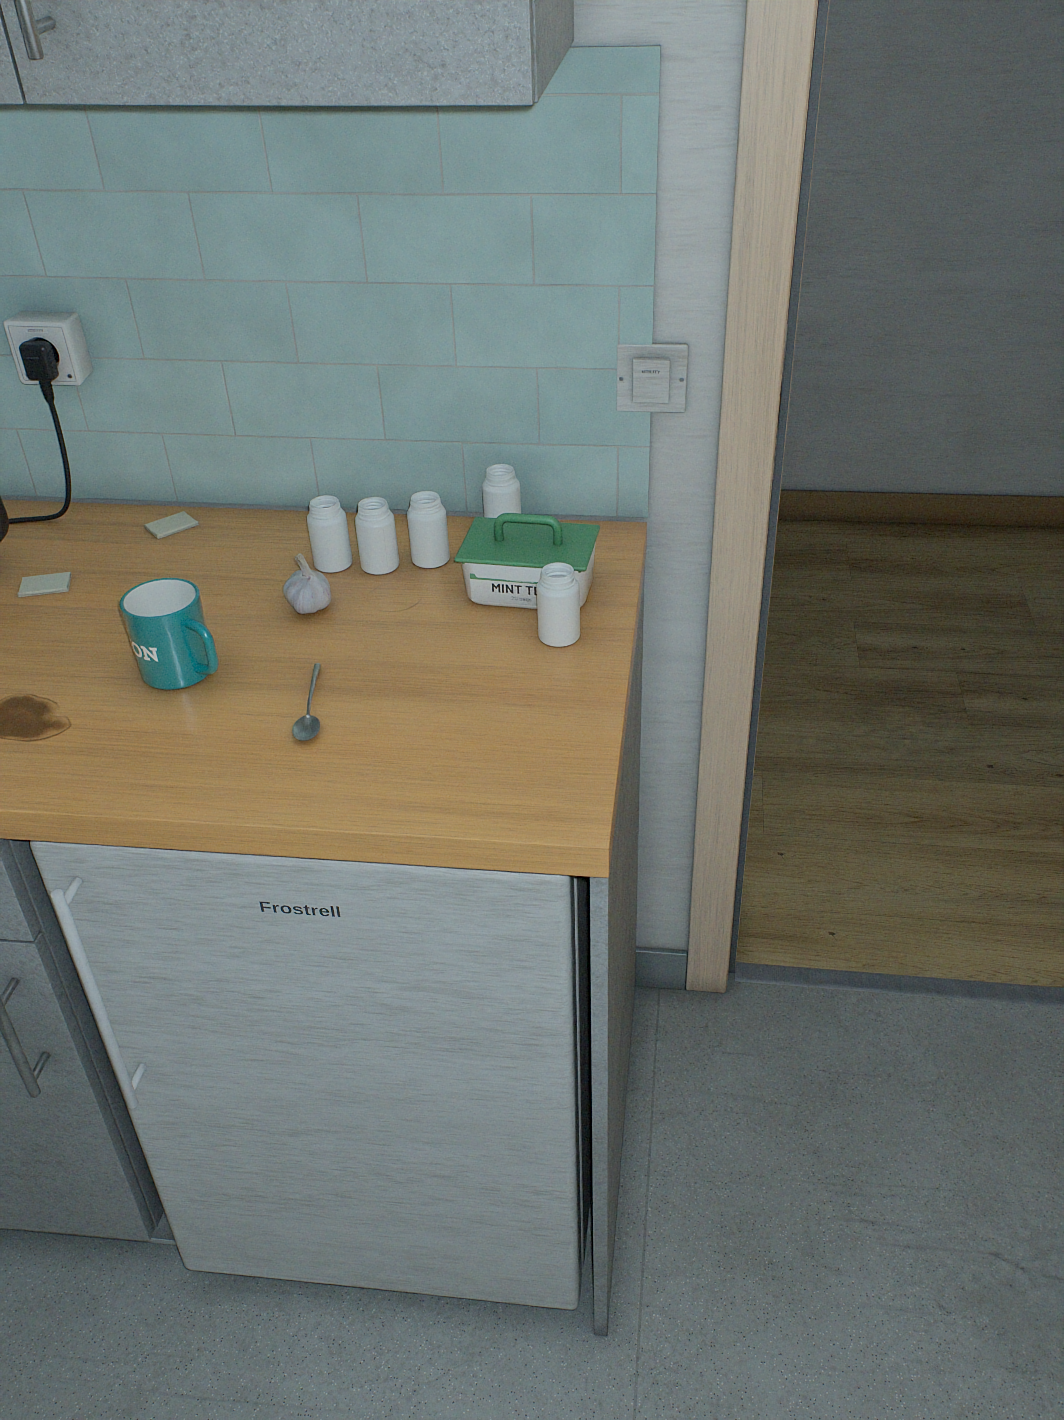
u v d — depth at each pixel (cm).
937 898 230.1
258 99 107.1
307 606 142.8
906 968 216.9
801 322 316.9
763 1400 160.5
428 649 138.4
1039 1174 184.8
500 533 143.7
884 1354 164.7
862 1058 202.0
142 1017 139.2
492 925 123.2
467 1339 167.7
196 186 143.4
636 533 158.4
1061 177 290.1
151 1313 172.0
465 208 140.9
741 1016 209.4
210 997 135.6
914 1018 208.2
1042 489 335.7
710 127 133.5
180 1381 164.7
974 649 294.7
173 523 163.1
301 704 130.7
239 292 150.2
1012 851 239.5
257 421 160.1
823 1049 203.6
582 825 114.2
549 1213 152.5
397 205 141.7
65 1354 168.1
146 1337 169.5
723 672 173.7
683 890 201.7
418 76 104.4
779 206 136.2
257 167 141.2
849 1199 182.3
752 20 126.1
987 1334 166.5
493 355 150.8
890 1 273.6
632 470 157.6
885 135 289.2
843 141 291.0
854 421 330.7
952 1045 203.6
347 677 134.5
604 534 158.5
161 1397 163.2
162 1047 142.1
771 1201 182.3
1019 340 313.0
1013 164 289.6
